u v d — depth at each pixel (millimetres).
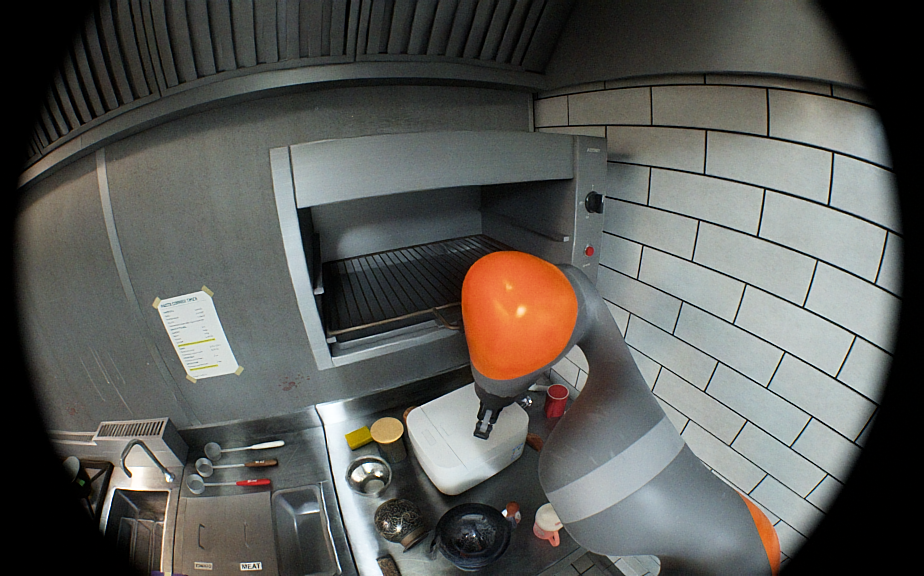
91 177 407
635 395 212
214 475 661
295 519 692
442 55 688
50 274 354
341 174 396
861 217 187
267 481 690
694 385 597
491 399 414
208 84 476
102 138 355
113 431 512
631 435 183
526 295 268
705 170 509
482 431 427
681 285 622
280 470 757
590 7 602
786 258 361
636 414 196
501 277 281
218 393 775
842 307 238
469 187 918
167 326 645
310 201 388
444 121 864
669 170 597
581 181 579
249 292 757
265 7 401
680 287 625
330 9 483
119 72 290
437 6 558
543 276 288
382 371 1035
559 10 659
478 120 908
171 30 319
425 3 541
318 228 760
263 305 787
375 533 599
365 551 542
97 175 420
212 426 770
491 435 735
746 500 131
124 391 581
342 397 995
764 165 374
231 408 809
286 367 870
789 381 347
